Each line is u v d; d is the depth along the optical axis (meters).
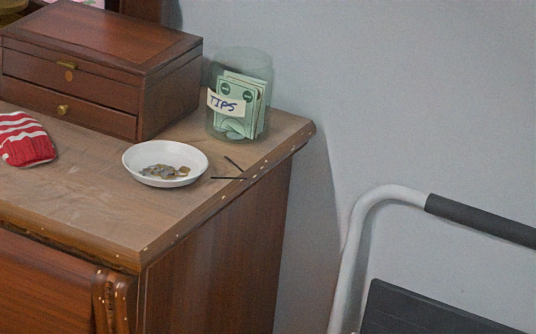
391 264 2.143
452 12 1.900
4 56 2.004
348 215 2.143
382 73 2.001
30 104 2.015
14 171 1.870
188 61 1.998
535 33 1.850
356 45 2.002
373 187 2.097
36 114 2.018
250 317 2.181
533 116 1.908
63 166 1.891
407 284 2.144
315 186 2.150
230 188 1.884
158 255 1.753
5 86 2.024
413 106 1.999
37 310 1.882
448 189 2.031
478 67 1.918
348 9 1.981
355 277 2.189
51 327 1.885
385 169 2.072
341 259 2.187
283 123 2.051
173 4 2.132
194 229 1.842
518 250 2.016
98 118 1.964
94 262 1.823
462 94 1.950
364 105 2.040
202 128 2.017
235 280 2.080
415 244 2.104
